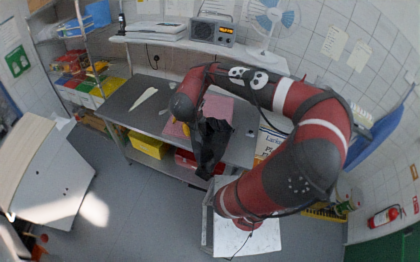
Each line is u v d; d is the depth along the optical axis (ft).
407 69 1.061
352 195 3.839
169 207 5.021
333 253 3.682
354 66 2.061
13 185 1.892
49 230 3.641
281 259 3.908
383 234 2.040
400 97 1.587
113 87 4.288
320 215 4.524
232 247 2.233
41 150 2.727
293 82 0.934
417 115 1.314
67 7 3.053
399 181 2.152
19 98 3.283
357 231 3.373
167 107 3.682
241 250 2.197
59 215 3.359
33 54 3.223
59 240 3.545
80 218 4.284
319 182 0.506
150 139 4.697
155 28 2.487
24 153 2.437
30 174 2.372
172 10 2.818
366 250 2.478
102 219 4.440
